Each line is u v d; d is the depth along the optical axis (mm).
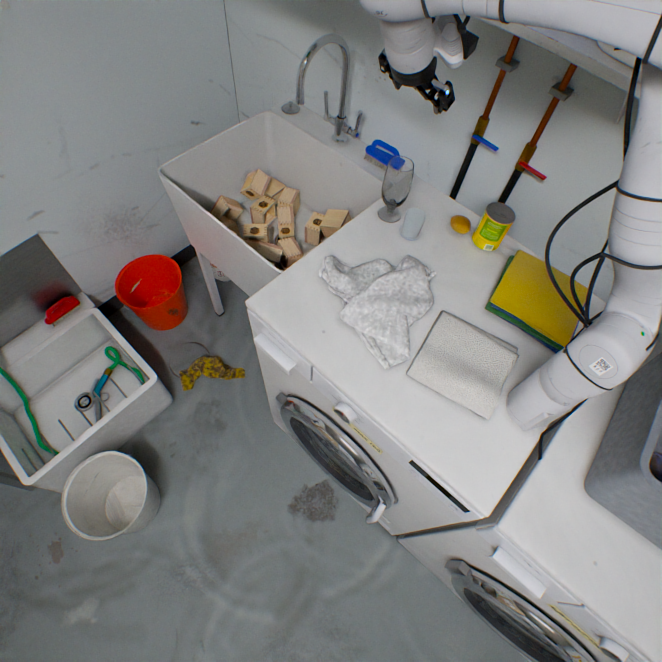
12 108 1089
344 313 879
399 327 873
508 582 911
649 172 415
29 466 1421
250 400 1803
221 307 1952
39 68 1075
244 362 1889
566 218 551
